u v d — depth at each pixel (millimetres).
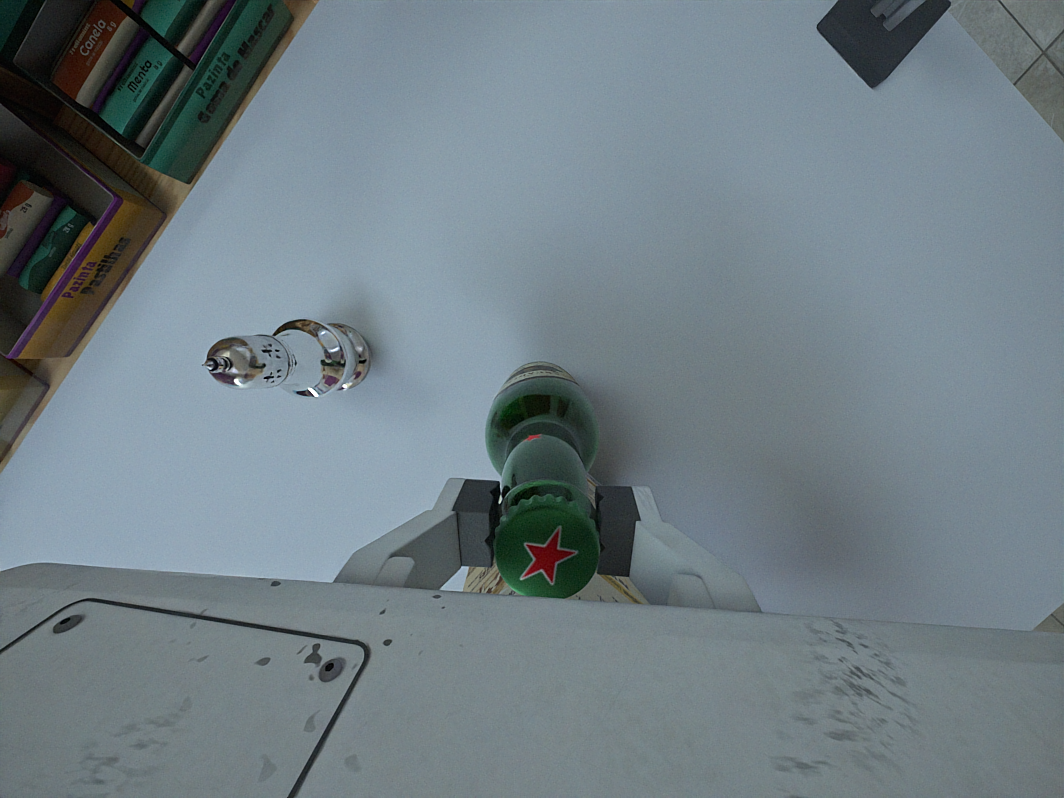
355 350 288
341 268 287
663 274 289
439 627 54
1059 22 895
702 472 312
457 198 280
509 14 263
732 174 278
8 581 62
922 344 297
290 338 227
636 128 274
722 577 72
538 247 285
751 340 296
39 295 365
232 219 282
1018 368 300
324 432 306
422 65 267
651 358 298
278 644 52
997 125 274
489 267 287
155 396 301
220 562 322
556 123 273
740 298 292
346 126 273
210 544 320
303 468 310
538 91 270
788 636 53
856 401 304
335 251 285
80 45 286
